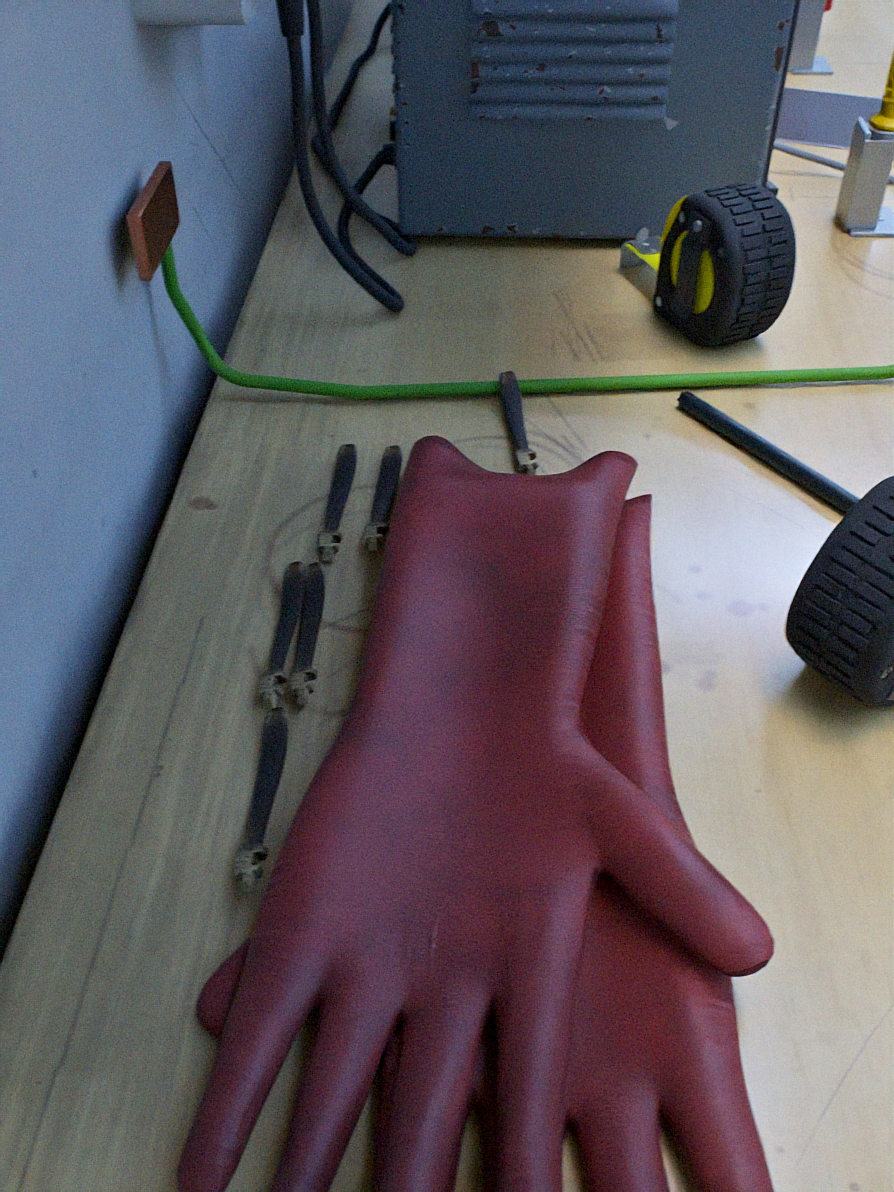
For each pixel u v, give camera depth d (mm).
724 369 613
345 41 1023
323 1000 336
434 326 649
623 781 383
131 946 363
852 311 659
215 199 682
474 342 636
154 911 372
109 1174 312
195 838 393
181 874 383
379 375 612
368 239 731
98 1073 333
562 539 462
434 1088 303
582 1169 312
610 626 449
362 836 373
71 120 453
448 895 364
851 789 407
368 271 684
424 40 640
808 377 596
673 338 638
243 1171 313
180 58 601
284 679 441
